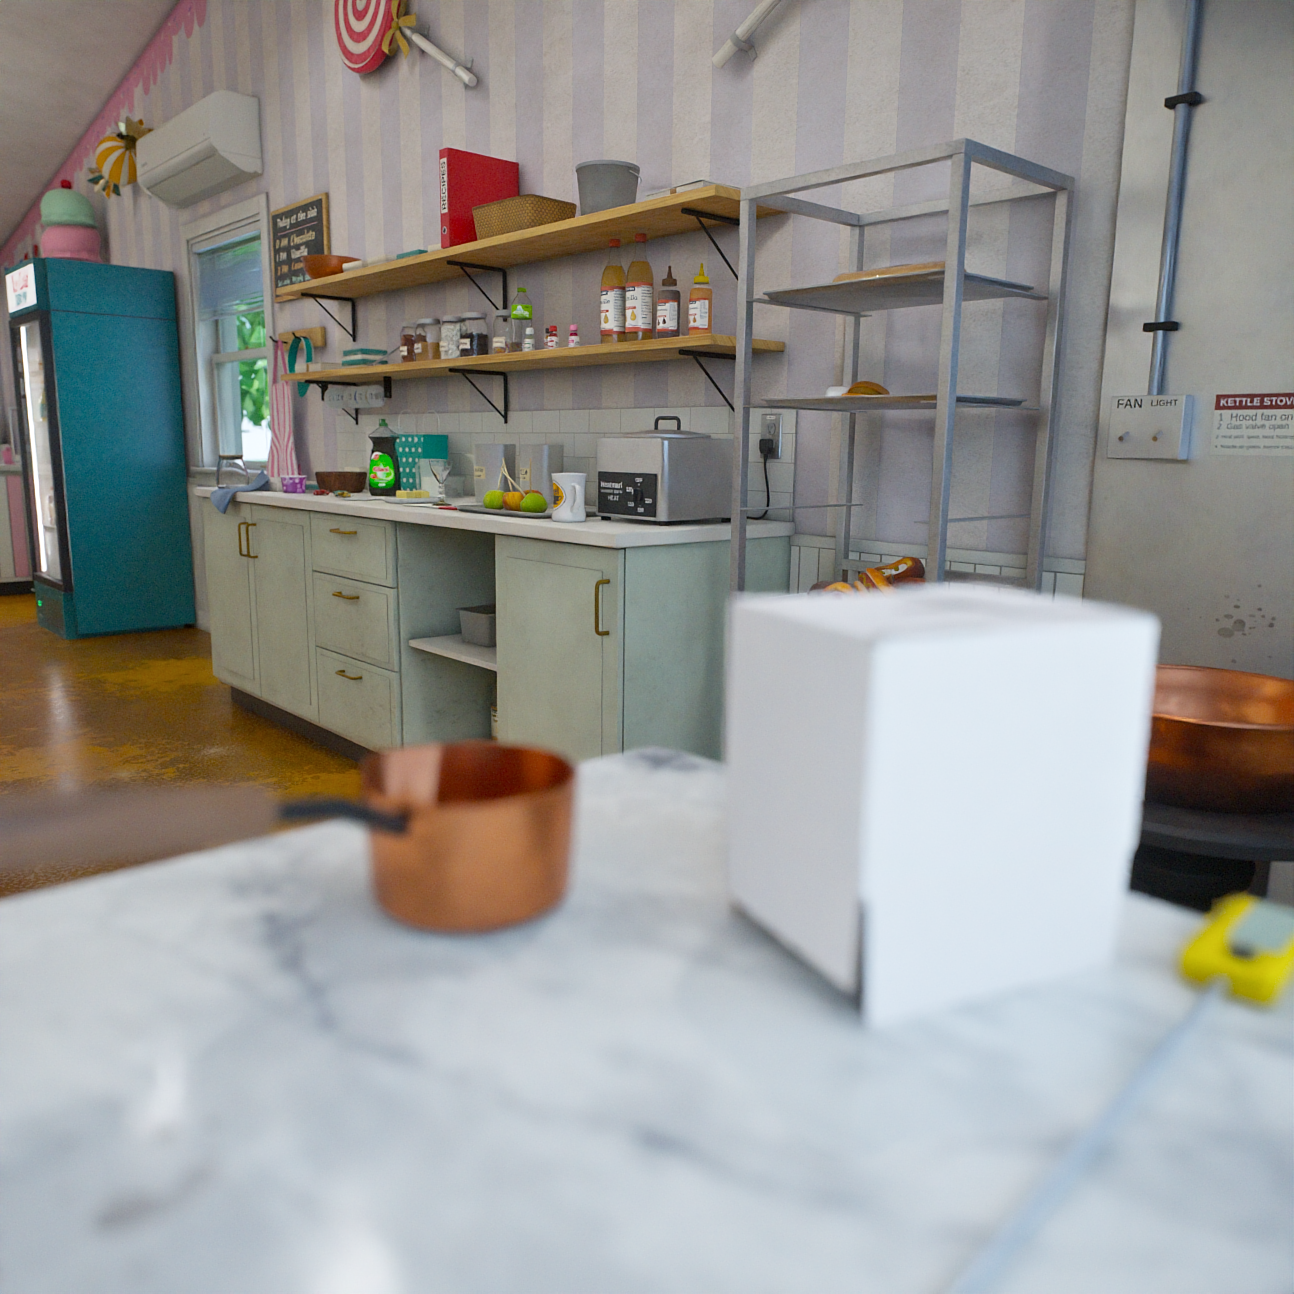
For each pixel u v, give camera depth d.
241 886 0.614
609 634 2.449
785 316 2.722
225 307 5.478
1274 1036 0.471
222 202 5.284
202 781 3.437
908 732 0.454
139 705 4.401
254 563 3.963
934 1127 0.404
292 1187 0.367
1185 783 1.513
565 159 3.297
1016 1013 0.487
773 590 2.764
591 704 2.525
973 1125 0.406
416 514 3.000
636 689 2.488
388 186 4.095
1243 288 1.914
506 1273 0.331
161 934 0.553
